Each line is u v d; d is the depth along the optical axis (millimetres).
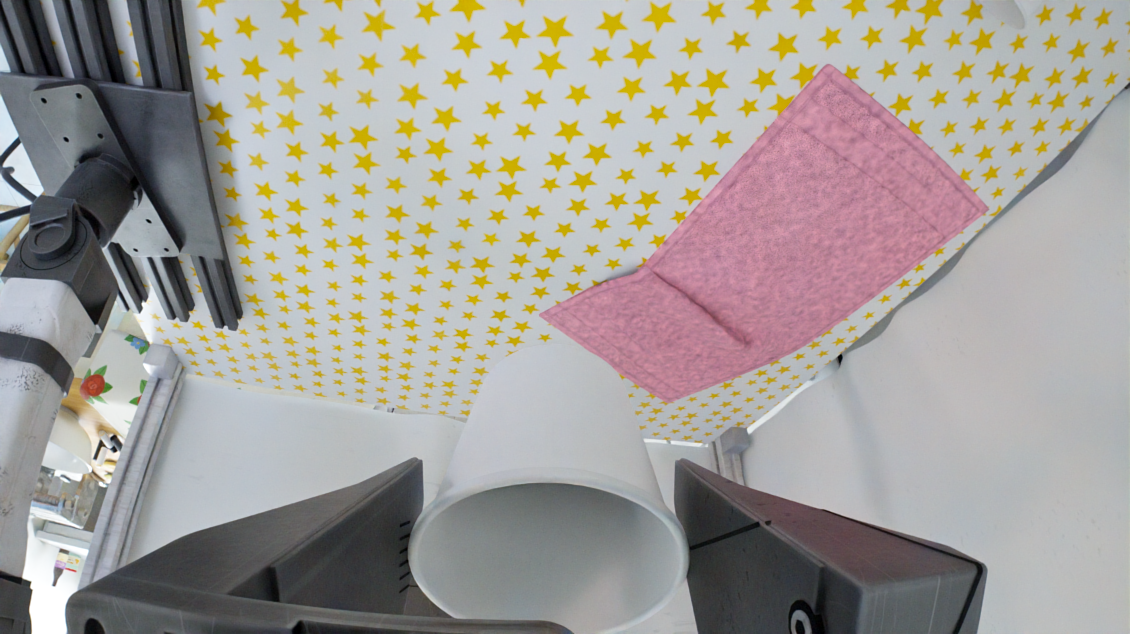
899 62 371
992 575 451
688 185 484
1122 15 303
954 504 526
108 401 851
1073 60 346
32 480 250
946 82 381
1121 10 300
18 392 246
